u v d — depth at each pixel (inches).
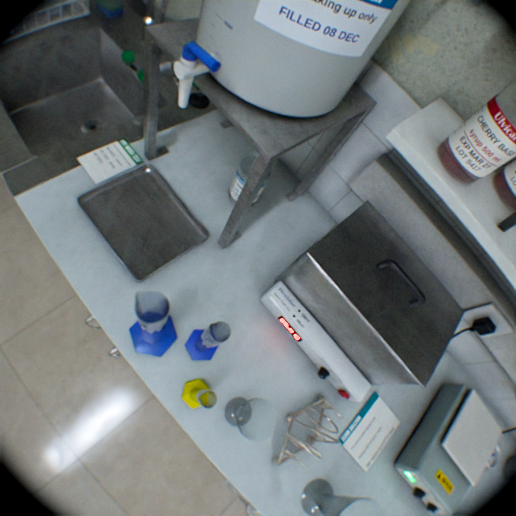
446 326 22.65
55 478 39.90
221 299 25.65
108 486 42.29
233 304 25.84
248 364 24.27
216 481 47.92
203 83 16.73
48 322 48.86
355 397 23.79
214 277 26.22
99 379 48.34
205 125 32.76
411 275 23.42
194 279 25.55
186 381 22.22
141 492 43.55
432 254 24.90
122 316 22.49
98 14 34.72
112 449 44.79
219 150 32.01
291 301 25.09
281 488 21.24
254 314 26.12
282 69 14.71
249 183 18.87
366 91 23.03
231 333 24.80
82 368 48.06
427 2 16.60
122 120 39.35
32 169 24.30
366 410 25.91
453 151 14.93
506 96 16.65
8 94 31.88
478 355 29.11
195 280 25.54
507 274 15.06
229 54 15.01
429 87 19.85
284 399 24.10
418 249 25.68
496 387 29.35
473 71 17.26
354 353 23.84
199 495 46.15
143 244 25.16
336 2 11.49
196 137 31.67
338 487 22.55
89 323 25.08
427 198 24.47
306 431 23.63
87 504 39.94
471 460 23.04
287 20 12.46
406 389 28.23
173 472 46.40
